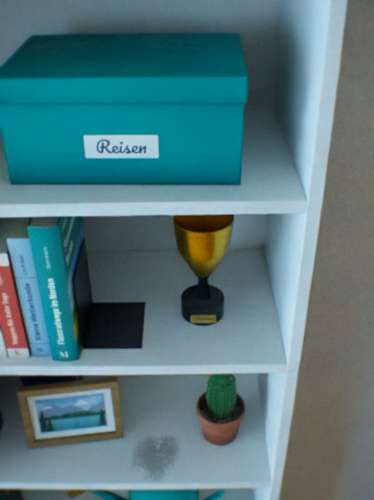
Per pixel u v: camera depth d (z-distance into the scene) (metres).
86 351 0.887
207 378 1.236
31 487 1.033
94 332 0.920
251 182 0.749
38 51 0.759
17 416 1.152
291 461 1.525
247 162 0.796
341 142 1.021
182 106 0.685
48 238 0.748
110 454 1.078
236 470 1.048
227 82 0.665
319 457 1.518
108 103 0.685
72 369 0.864
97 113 0.692
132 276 1.043
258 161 0.799
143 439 1.107
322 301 1.221
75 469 1.051
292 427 1.446
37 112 0.693
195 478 1.035
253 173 0.769
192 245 0.843
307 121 0.703
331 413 1.420
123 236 1.095
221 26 0.884
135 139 0.709
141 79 0.665
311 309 1.233
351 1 0.889
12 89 0.674
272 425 1.018
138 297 0.994
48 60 0.724
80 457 1.072
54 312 0.817
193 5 0.866
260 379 1.182
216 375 1.023
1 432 1.118
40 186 0.744
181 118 0.693
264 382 1.121
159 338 0.911
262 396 1.152
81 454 1.078
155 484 1.028
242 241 1.104
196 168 0.729
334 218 1.108
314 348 1.296
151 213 0.717
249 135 0.872
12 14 0.869
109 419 1.094
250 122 0.913
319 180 0.693
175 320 0.945
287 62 0.829
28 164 0.731
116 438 1.102
